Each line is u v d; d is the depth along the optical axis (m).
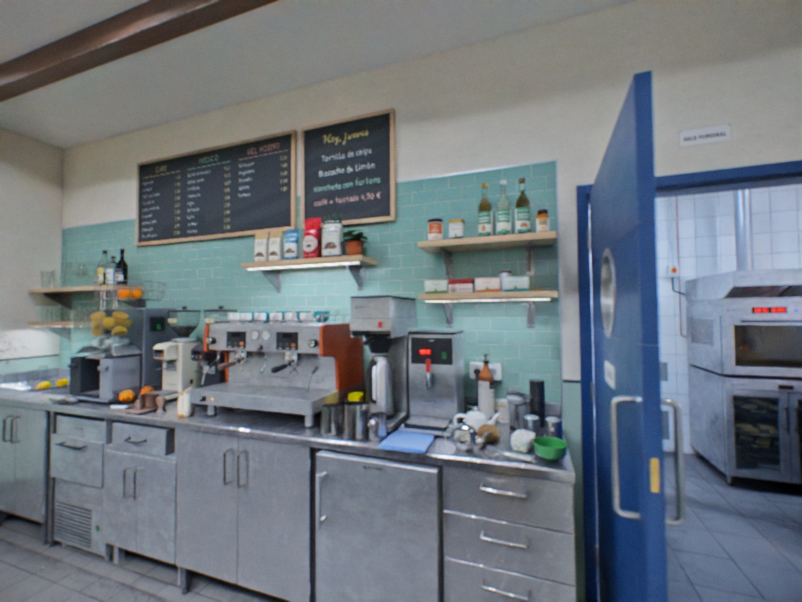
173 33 1.804
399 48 2.107
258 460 1.704
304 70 2.291
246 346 1.913
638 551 0.946
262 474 1.695
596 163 1.834
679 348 3.702
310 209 2.388
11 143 3.007
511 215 1.969
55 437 2.235
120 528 2.012
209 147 2.694
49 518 2.259
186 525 1.847
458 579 1.373
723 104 1.662
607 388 1.384
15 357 3.006
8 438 2.402
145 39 1.842
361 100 2.302
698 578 1.952
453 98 2.097
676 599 1.811
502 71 2.006
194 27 1.767
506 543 1.275
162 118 2.838
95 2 1.781
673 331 3.724
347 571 1.491
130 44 1.875
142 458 1.968
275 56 2.164
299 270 2.427
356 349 2.075
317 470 1.552
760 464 2.975
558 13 1.868
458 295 1.835
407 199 2.178
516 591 1.302
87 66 2.038
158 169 2.886
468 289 1.853
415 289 2.145
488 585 1.335
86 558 2.151
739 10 1.651
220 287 2.660
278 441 1.654
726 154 1.653
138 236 2.943
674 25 1.736
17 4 1.789
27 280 3.087
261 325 1.885
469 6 1.821
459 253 2.061
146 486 1.952
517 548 1.304
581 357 1.816
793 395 2.802
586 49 1.864
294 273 2.442
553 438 1.390
